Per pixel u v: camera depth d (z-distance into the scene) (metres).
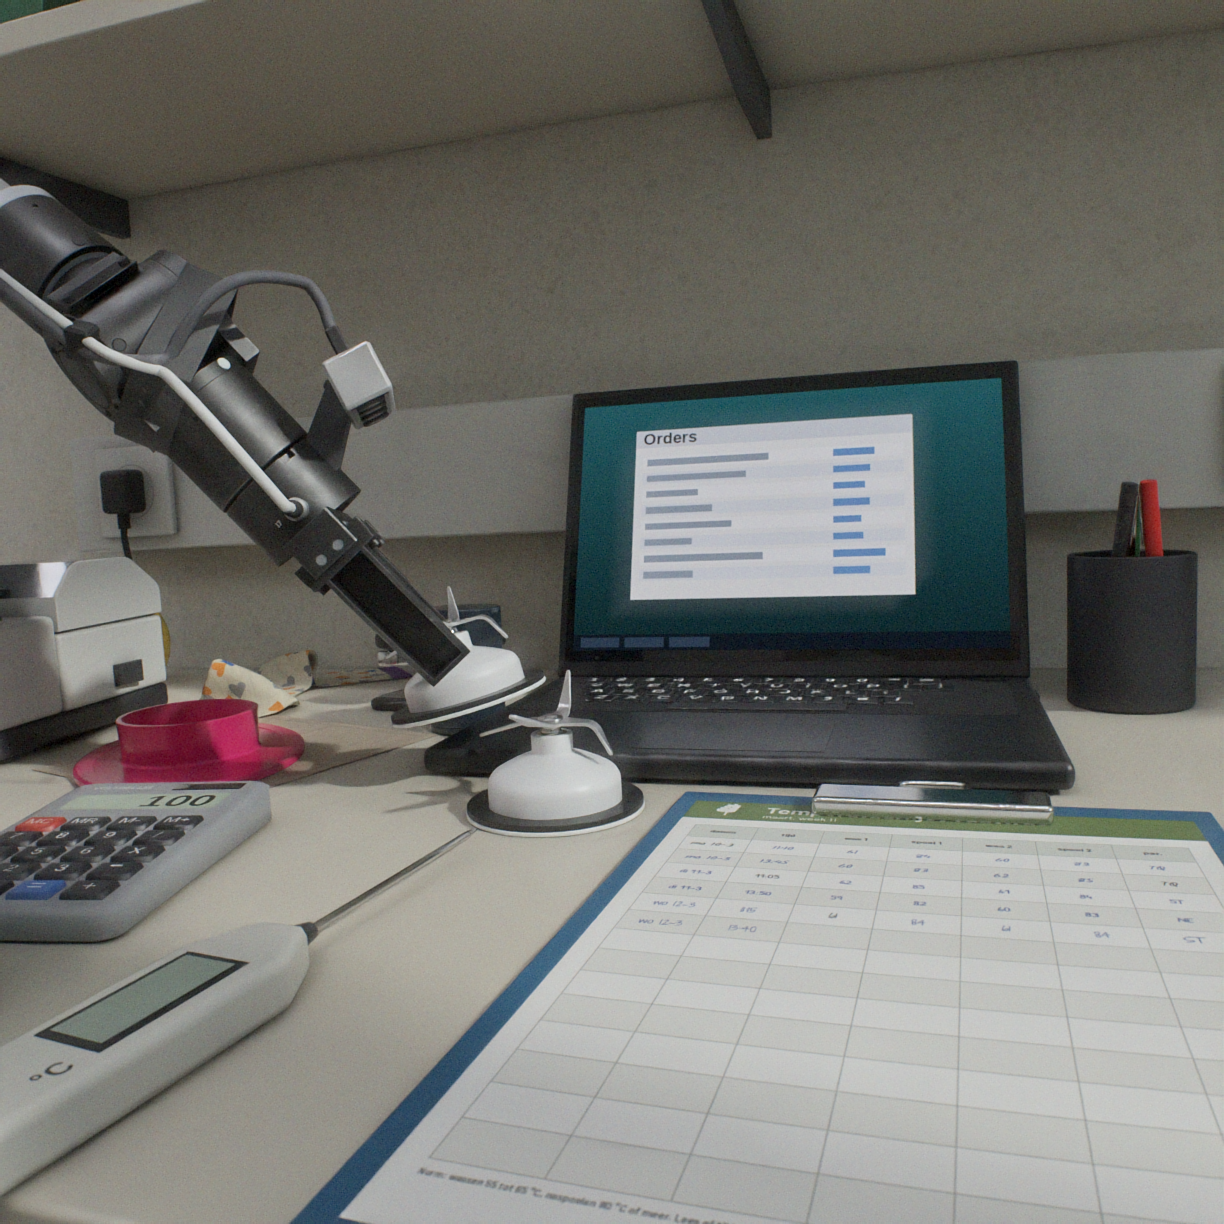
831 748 0.520
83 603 0.708
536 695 0.703
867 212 0.800
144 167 0.898
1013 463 0.706
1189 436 0.708
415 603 0.486
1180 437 0.710
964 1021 0.272
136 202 0.992
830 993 0.292
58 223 0.494
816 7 0.663
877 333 0.809
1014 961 0.305
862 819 0.445
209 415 0.444
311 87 0.751
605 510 0.788
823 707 0.611
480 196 0.890
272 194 0.947
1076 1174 0.208
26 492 1.073
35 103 0.741
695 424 0.780
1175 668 0.618
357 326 0.938
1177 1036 0.257
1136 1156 0.212
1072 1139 0.219
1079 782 0.492
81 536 0.995
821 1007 0.285
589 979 0.309
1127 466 0.722
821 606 0.726
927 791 0.452
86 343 0.460
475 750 0.558
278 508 0.498
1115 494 0.727
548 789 0.464
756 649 0.733
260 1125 0.246
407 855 0.439
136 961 0.343
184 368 0.478
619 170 0.852
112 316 0.476
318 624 0.987
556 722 0.484
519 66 0.736
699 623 0.749
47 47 0.654
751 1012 0.284
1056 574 0.792
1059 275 0.766
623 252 0.859
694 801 0.486
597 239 0.865
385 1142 0.233
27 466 1.068
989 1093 0.239
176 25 0.638
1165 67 0.728
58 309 0.483
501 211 0.886
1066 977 0.293
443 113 0.818
